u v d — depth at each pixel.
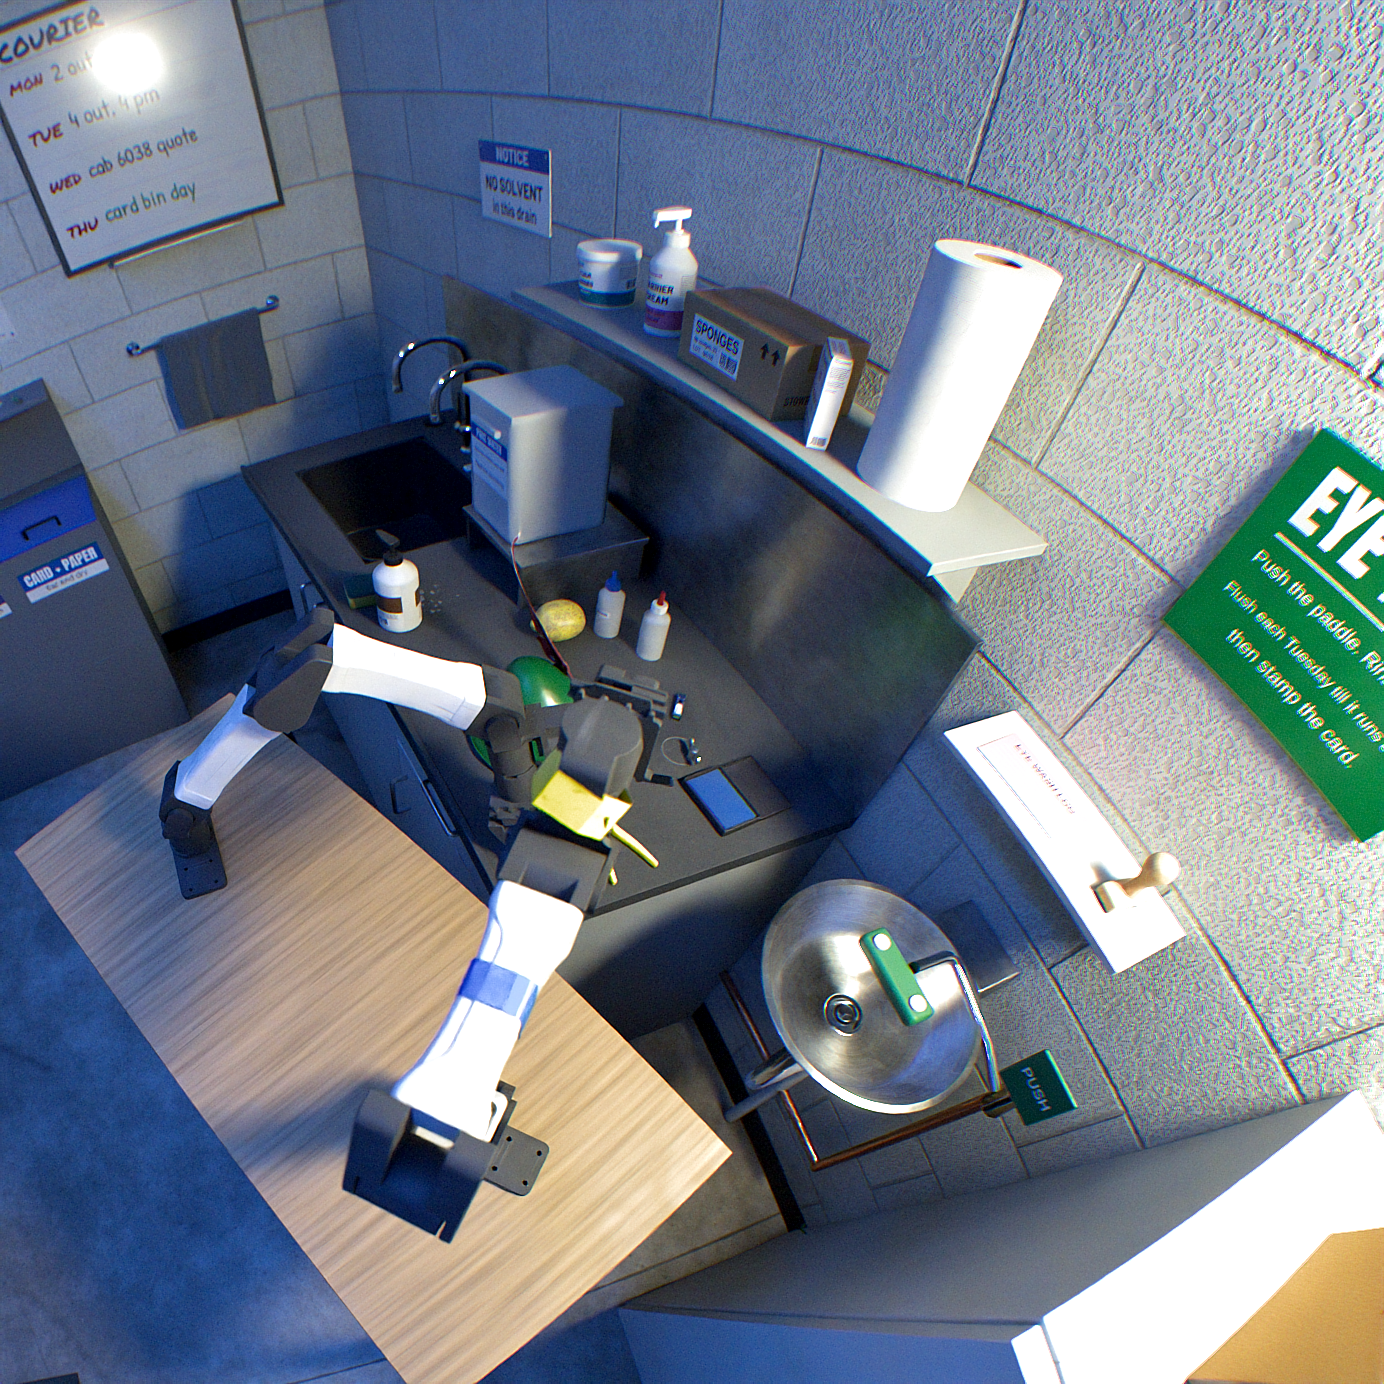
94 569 1.824
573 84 0.562
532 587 1.117
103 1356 1.748
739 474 0.775
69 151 1.052
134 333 1.530
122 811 1.167
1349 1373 0.166
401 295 1.397
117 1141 1.956
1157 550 0.322
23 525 1.760
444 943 0.946
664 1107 0.799
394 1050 0.911
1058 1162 0.641
